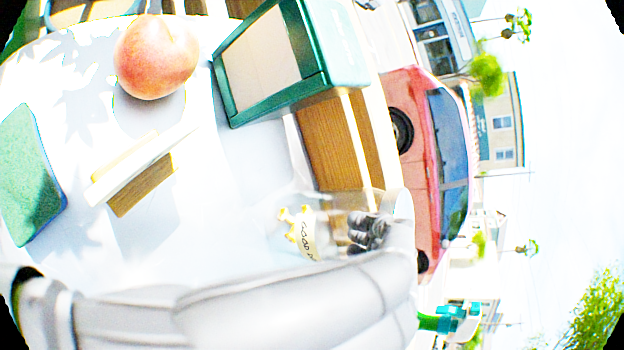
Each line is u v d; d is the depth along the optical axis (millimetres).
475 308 187
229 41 183
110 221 124
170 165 159
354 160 302
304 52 144
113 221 126
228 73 204
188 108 194
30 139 50
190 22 187
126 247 132
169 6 613
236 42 181
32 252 51
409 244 58
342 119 288
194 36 135
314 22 135
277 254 277
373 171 387
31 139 51
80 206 102
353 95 352
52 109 77
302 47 143
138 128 151
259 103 190
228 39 182
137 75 109
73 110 96
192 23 190
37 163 57
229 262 218
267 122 284
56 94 78
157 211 162
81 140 105
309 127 325
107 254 116
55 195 70
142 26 94
